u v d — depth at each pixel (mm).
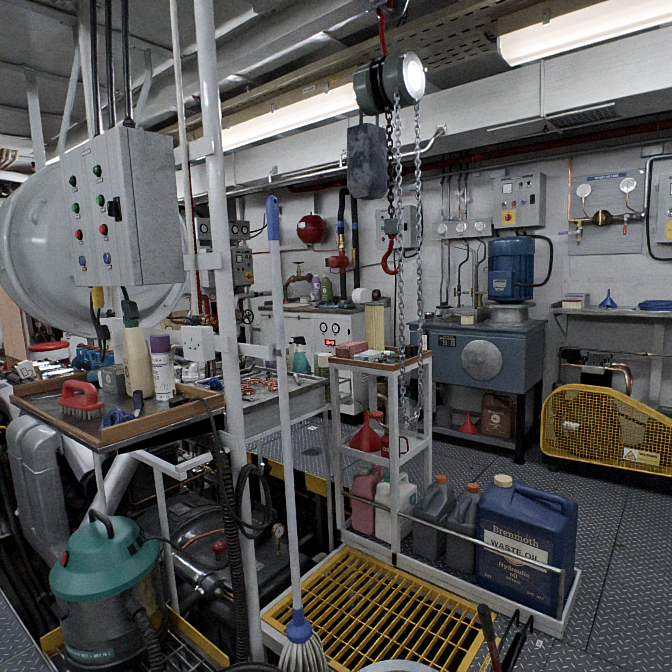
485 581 1535
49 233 1502
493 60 1966
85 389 1020
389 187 1203
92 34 1136
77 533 1298
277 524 1916
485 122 1980
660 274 2362
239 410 1097
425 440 1836
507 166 2781
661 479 2103
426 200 3167
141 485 2301
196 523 2149
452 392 3265
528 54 1385
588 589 1549
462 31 1509
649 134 2297
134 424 907
